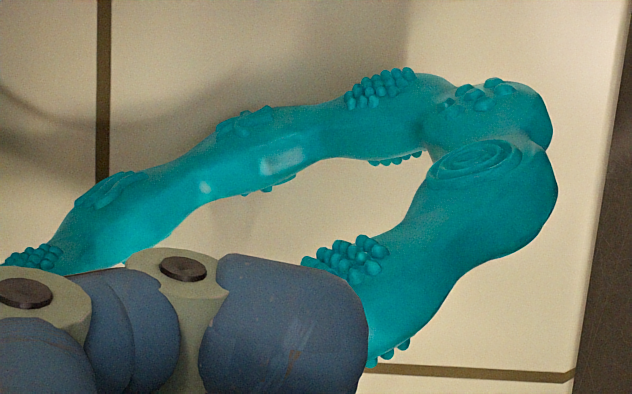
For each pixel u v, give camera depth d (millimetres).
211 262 129
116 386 118
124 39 263
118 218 243
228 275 125
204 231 277
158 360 120
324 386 125
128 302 119
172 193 250
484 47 264
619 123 1155
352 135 243
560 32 263
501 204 188
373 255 181
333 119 247
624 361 1239
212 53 264
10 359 103
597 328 1227
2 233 277
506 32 262
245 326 123
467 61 265
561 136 270
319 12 261
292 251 279
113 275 122
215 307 123
